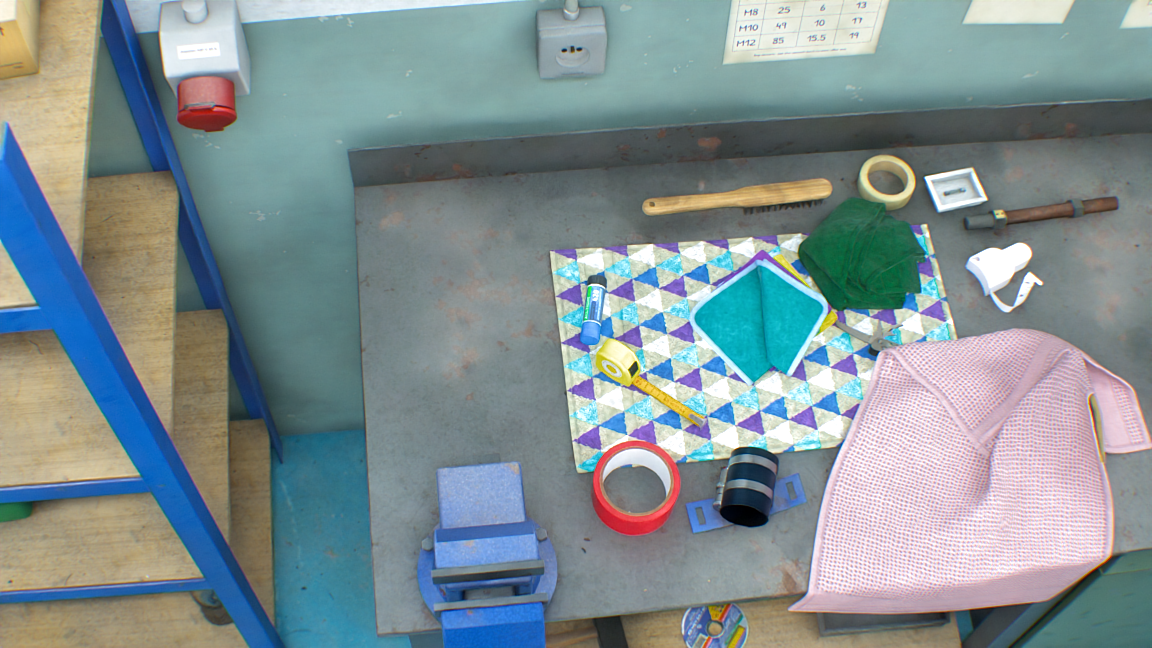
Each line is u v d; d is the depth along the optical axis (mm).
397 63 1823
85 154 1417
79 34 1490
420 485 1791
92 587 2043
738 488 1724
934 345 1874
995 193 2027
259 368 2516
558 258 1949
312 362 2518
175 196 1903
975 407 1842
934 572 1747
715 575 1744
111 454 1722
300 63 1799
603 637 2364
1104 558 1768
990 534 1755
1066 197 2028
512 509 1649
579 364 1872
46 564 2053
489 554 1577
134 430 1589
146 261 1854
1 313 1332
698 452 1818
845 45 1886
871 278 1884
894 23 1856
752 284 1916
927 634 2421
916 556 1758
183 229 2058
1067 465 1768
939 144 2061
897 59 1926
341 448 2764
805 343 1866
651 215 1955
